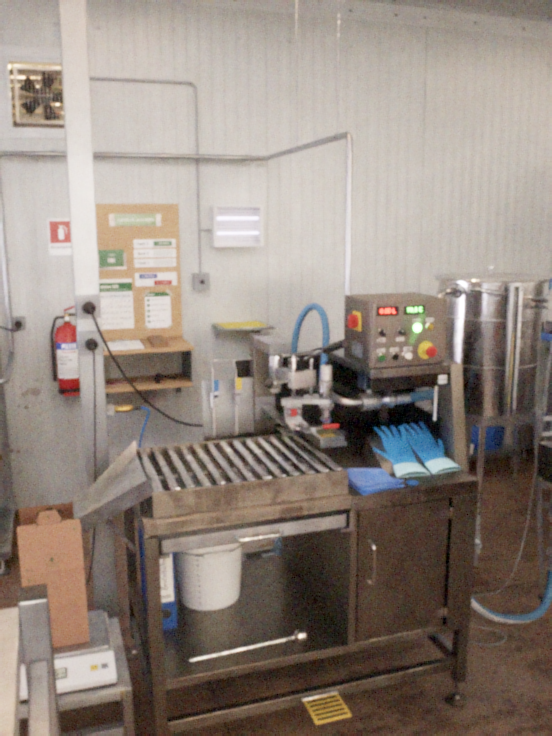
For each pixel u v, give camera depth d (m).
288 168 4.266
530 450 5.242
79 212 2.273
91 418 2.412
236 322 4.320
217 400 2.620
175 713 2.471
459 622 2.436
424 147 4.518
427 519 2.312
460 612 2.429
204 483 2.105
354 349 2.498
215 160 4.122
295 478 2.160
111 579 2.544
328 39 4.193
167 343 3.892
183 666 2.203
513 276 2.973
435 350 2.392
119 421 4.237
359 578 2.273
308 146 3.462
